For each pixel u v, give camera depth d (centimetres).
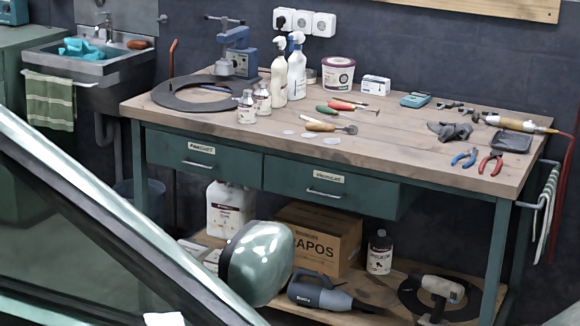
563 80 282.7
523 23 282.1
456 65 297.8
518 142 259.5
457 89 300.7
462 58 295.9
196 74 305.8
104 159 390.3
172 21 346.3
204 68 347.2
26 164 102.0
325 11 313.5
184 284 103.7
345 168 252.5
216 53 342.0
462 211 316.4
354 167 250.9
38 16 378.3
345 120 272.8
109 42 356.3
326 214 319.8
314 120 267.7
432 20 296.0
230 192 324.7
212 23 337.8
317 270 311.4
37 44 354.8
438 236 324.6
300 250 312.3
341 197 252.9
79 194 104.0
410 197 261.7
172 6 343.7
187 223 380.8
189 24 343.0
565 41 277.9
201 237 334.7
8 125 105.1
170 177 376.0
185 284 103.9
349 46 314.0
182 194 376.2
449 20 293.3
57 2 370.5
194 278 106.2
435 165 237.3
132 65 341.0
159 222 353.3
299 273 285.6
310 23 312.6
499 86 293.3
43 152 105.2
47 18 376.3
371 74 313.9
